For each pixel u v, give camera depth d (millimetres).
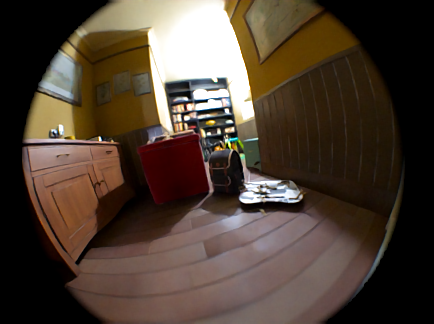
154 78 1423
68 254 282
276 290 256
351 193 462
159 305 251
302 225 498
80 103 860
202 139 3286
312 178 757
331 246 316
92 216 592
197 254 493
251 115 2581
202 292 307
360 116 342
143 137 1389
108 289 268
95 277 307
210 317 213
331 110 502
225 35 1538
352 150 434
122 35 951
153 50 1504
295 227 504
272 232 525
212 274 378
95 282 279
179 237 630
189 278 371
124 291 282
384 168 254
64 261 236
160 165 1030
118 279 335
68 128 720
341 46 263
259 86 1076
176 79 2782
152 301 263
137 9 642
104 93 1138
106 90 1138
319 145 655
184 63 2195
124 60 1122
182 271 405
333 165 576
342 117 448
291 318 146
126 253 511
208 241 567
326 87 476
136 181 1446
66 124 689
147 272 399
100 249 517
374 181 316
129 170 1400
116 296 248
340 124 473
